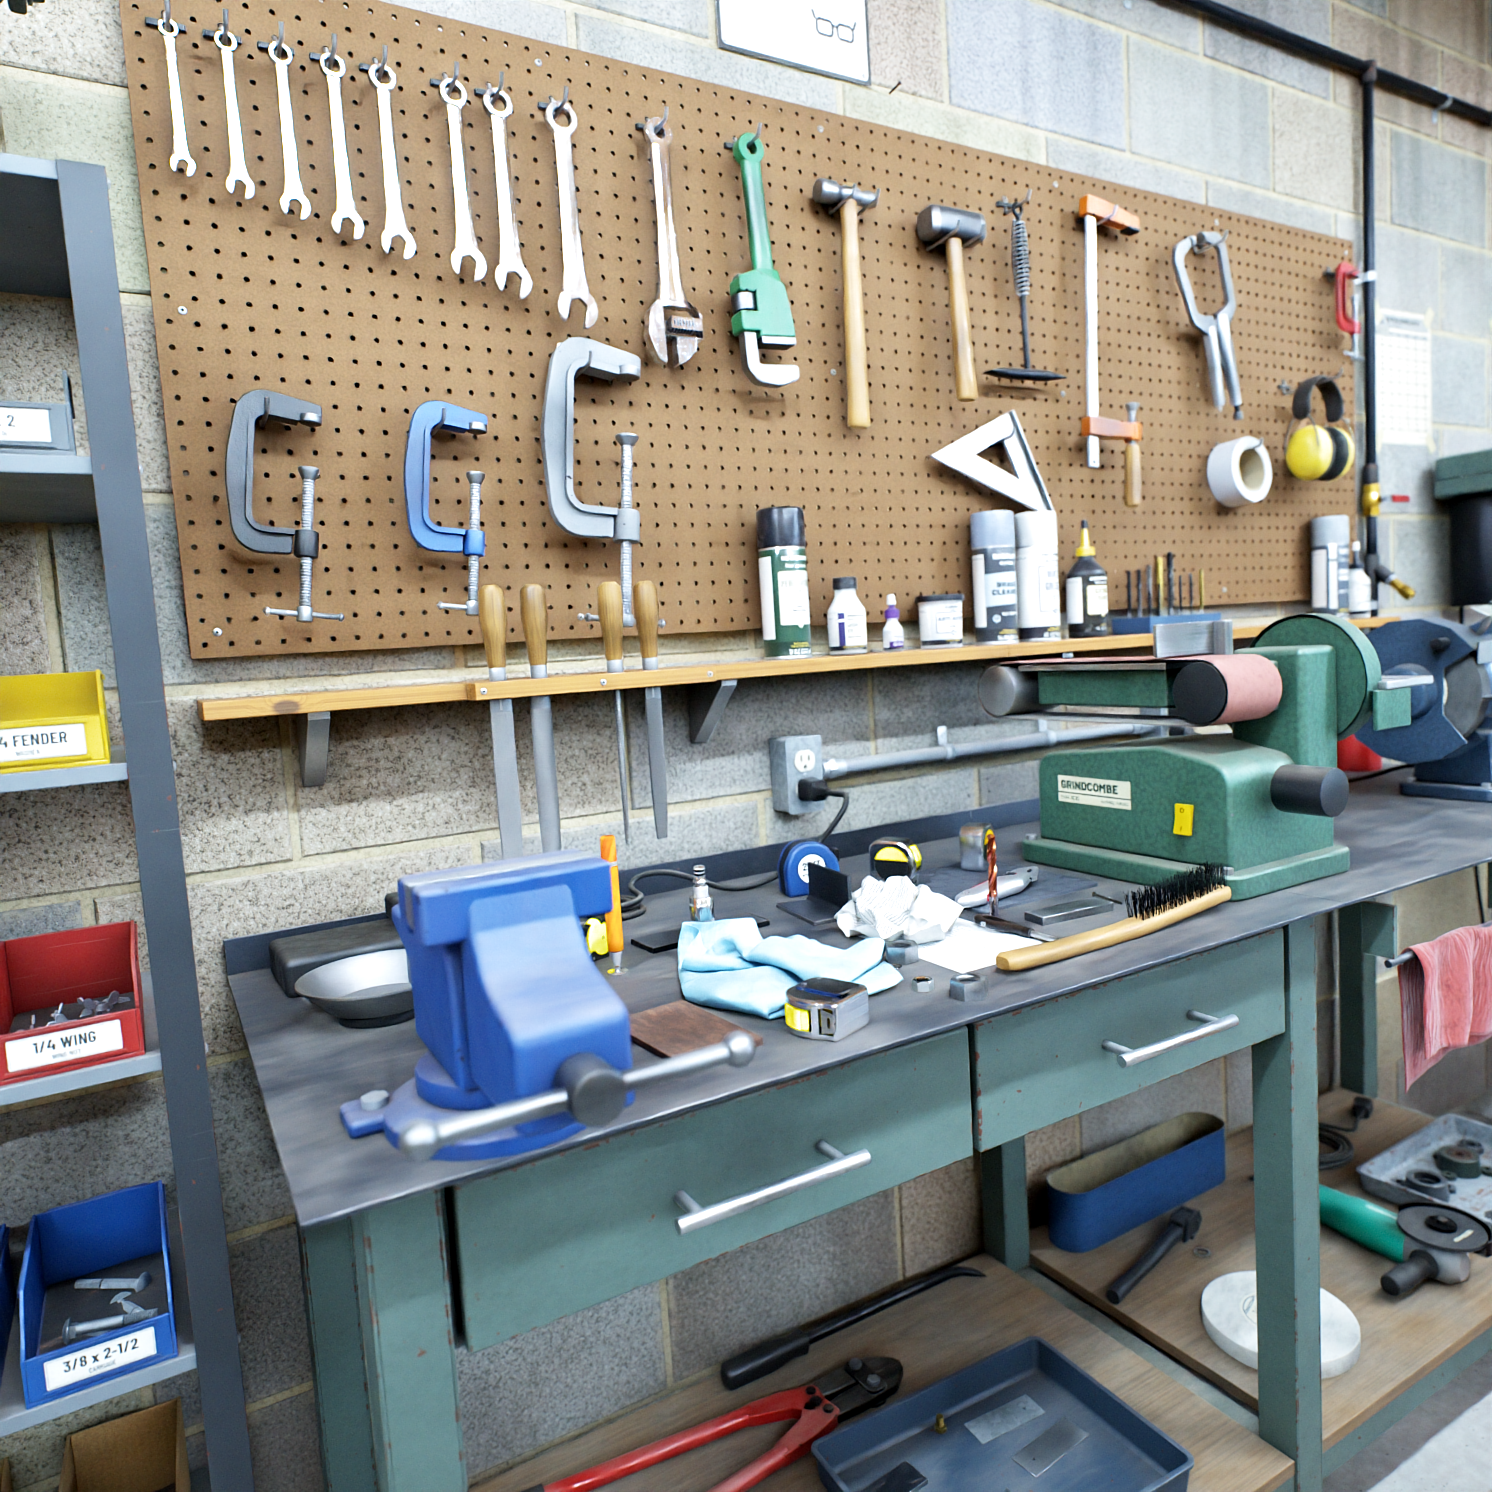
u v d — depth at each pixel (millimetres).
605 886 701
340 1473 1157
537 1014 611
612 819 1379
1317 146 2077
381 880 1230
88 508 971
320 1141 724
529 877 675
